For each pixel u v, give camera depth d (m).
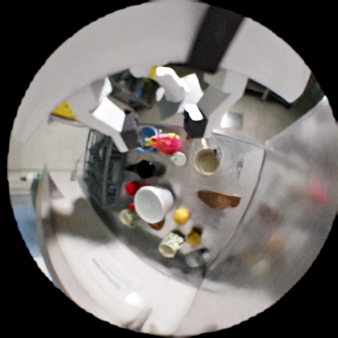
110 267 0.253
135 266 0.326
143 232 0.528
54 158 0.693
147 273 0.305
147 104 1.483
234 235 0.312
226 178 0.354
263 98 0.773
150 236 0.506
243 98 0.970
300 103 0.457
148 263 0.360
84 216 0.486
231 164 0.346
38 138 0.370
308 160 0.065
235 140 0.338
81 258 0.201
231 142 0.345
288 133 0.135
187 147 0.419
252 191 0.308
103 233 0.449
